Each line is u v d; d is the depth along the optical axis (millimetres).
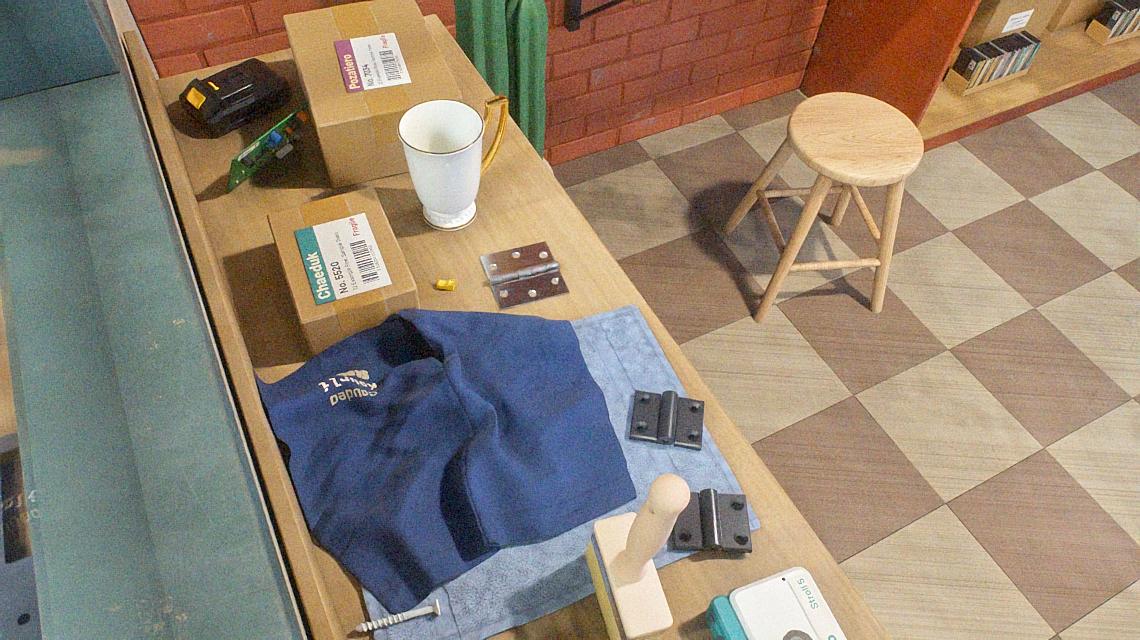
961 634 1510
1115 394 1866
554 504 660
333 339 742
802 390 1836
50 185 609
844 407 1812
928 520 1650
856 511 1656
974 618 1529
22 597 649
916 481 1704
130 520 449
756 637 583
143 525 448
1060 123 2495
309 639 547
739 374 1856
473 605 616
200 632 414
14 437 736
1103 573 1596
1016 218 2220
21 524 700
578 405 715
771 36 2298
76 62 673
